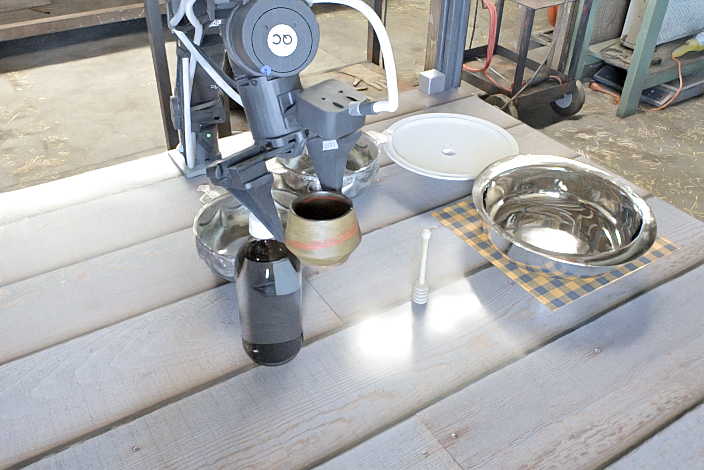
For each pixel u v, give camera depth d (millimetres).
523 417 701
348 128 542
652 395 729
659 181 2463
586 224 987
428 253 928
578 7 2890
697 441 681
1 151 2555
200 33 713
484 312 832
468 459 659
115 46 3465
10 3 3277
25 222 970
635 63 2740
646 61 2755
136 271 884
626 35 3002
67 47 3441
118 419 690
